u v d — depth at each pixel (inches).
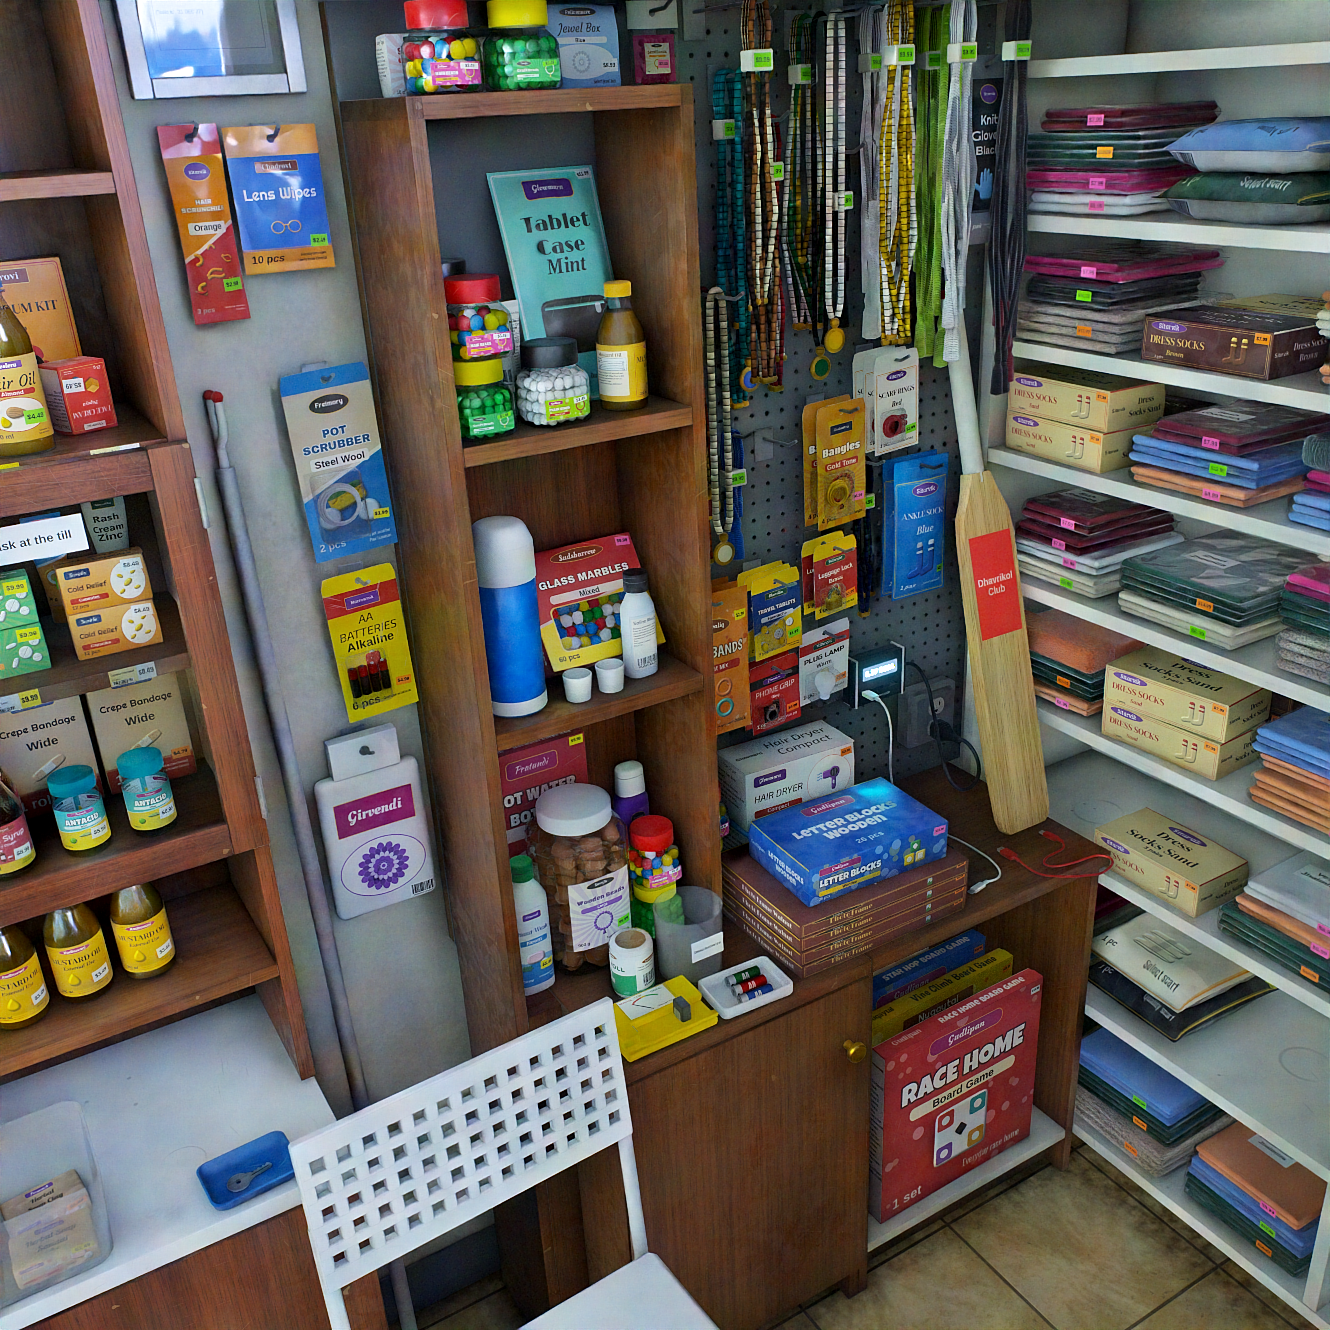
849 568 76.62
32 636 50.39
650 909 72.72
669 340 60.50
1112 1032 83.18
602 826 67.97
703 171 65.46
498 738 60.59
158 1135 59.00
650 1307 60.92
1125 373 69.41
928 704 84.84
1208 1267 82.25
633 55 61.54
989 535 77.87
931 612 84.47
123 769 54.39
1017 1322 79.25
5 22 48.96
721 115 63.80
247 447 59.09
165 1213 54.77
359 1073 68.29
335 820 65.74
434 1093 55.38
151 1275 53.28
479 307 55.55
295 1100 60.68
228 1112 60.16
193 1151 57.99
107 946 60.62
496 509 65.26
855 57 67.91
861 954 70.79
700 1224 70.09
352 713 65.30
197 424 57.62
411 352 55.34
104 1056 64.18
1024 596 86.01
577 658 65.37
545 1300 75.66
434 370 53.52
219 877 65.02
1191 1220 81.23
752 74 58.97
